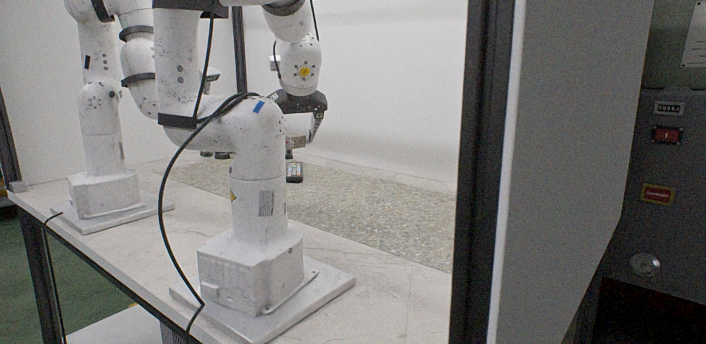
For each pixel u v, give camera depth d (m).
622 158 0.786
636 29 0.675
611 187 0.709
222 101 0.570
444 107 1.167
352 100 1.367
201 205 1.028
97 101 0.891
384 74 1.271
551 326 0.455
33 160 1.186
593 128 0.476
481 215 0.279
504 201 0.266
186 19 0.572
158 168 1.367
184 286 0.638
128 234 0.860
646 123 0.962
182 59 0.575
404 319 0.582
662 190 0.966
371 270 0.714
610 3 0.453
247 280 0.554
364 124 1.355
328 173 1.300
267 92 1.623
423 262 0.739
